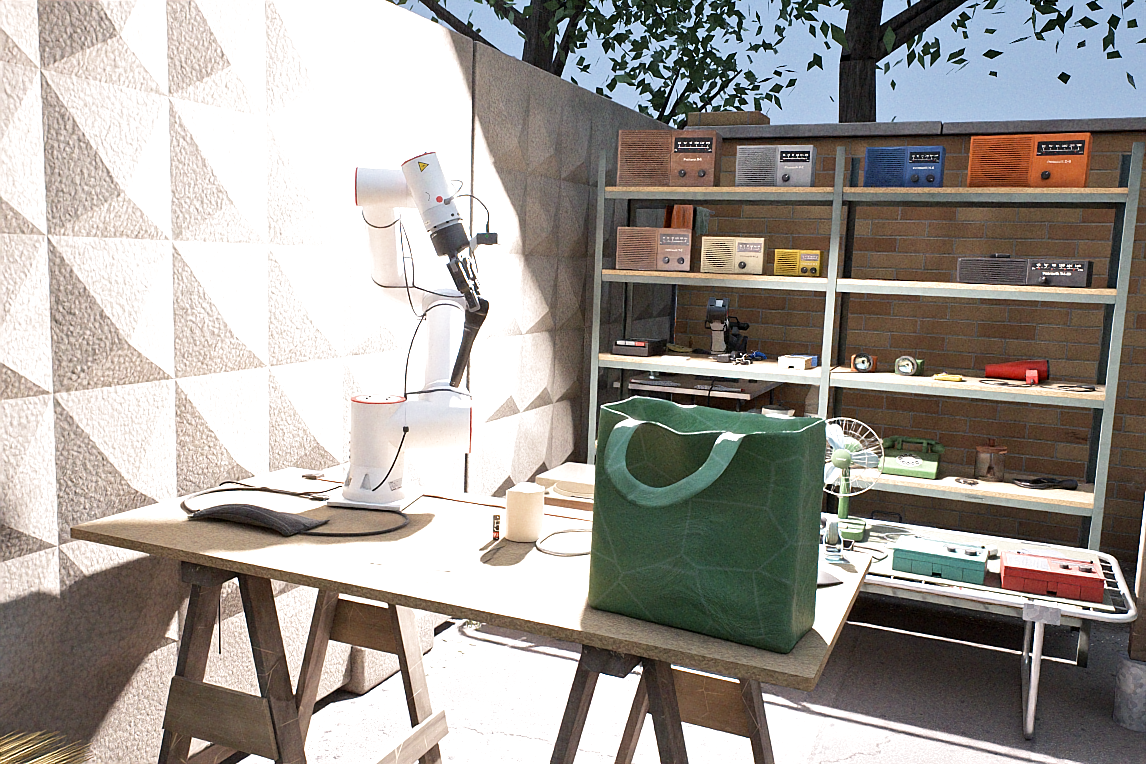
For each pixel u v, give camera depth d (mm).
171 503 2026
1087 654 3234
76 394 1909
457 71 3075
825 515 3304
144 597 2076
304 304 2467
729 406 5146
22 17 1736
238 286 2262
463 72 3116
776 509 1337
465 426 2049
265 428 2405
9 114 1721
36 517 1840
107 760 2058
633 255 3827
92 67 1872
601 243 3779
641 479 1456
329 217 2536
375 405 2017
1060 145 3175
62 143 1828
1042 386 3274
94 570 1971
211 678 2316
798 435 1313
